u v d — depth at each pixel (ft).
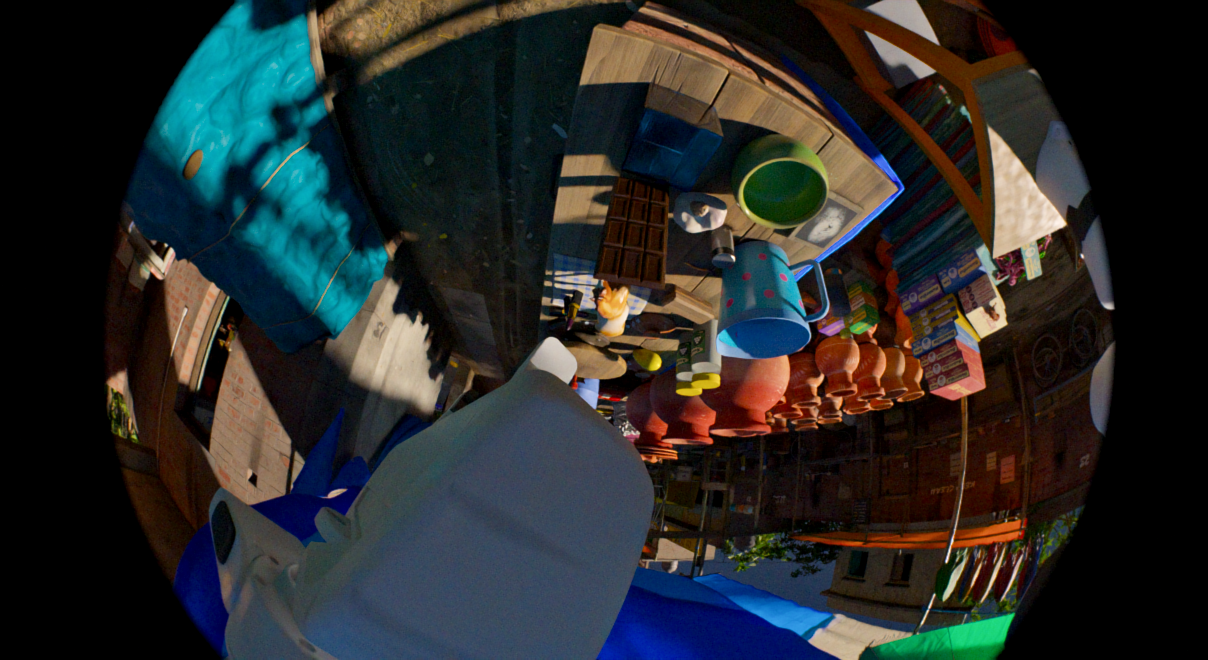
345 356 4.911
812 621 4.710
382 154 3.714
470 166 4.082
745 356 1.614
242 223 1.684
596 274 1.019
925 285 1.757
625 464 0.180
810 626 4.487
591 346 2.532
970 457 7.815
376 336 5.658
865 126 2.320
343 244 4.034
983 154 0.459
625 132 1.036
